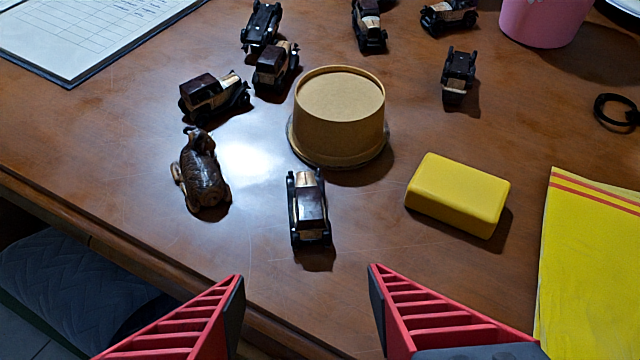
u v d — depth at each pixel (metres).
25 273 1.026
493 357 0.101
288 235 0.308
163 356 0.116
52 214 0.358
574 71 0.435
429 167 0.320
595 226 0.308
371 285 0.173
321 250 0.301
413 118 0.387
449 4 0.462
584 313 0.265
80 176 0.339
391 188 0.336
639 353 0.252
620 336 0.257
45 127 0.372
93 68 0.418
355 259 0.297
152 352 0.117
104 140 0.364
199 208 0.316
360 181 0.340
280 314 0.272
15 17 0.468
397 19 0.490
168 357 0.117
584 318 0.261
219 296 0.157
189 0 0.495
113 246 0.316
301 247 0.302
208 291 0.163
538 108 0.398
